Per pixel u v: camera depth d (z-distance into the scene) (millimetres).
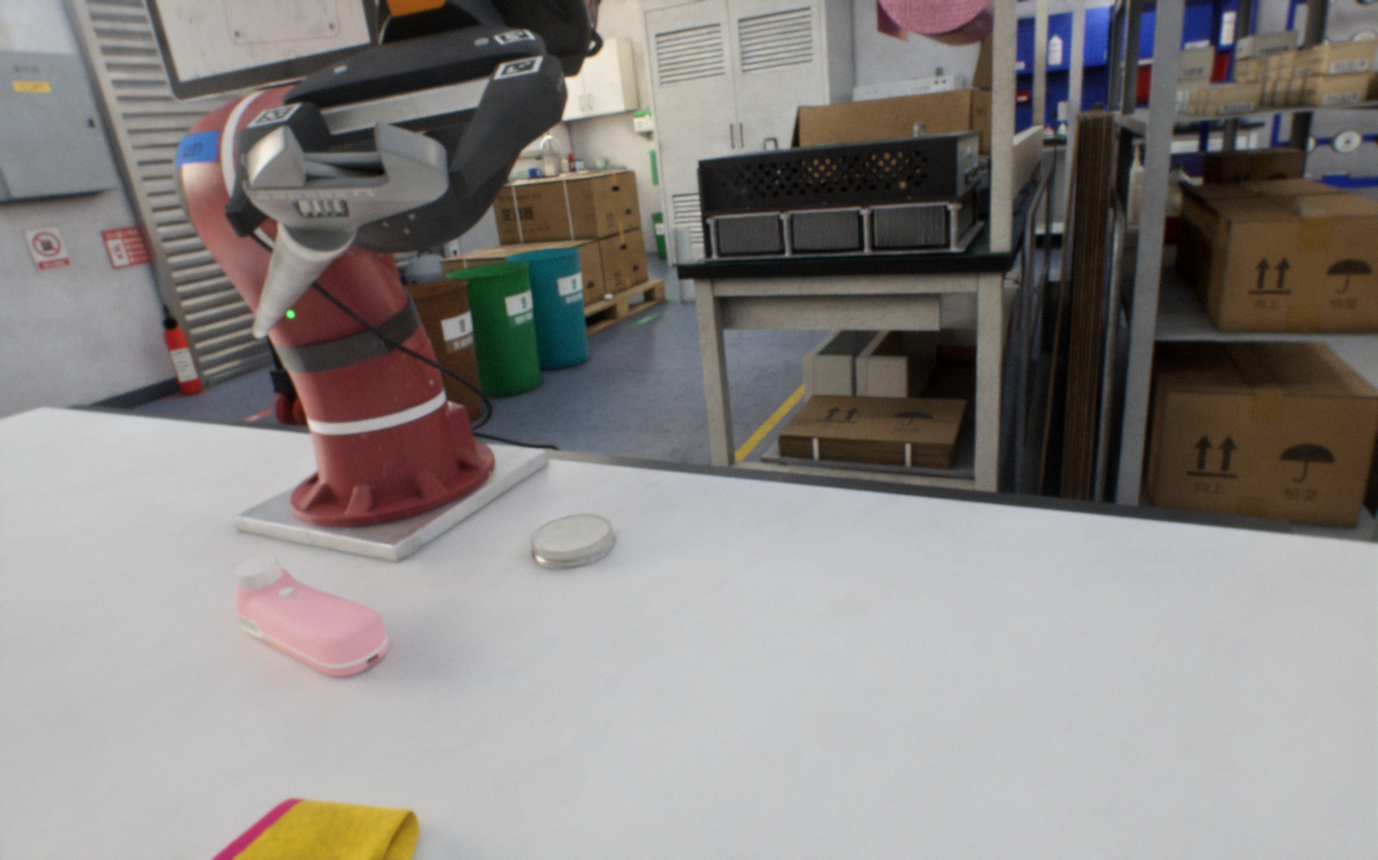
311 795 438
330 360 717
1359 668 444
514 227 5143
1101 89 5804
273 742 484
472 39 328
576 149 7893
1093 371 1788
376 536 710
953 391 2527
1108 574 560
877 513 686
